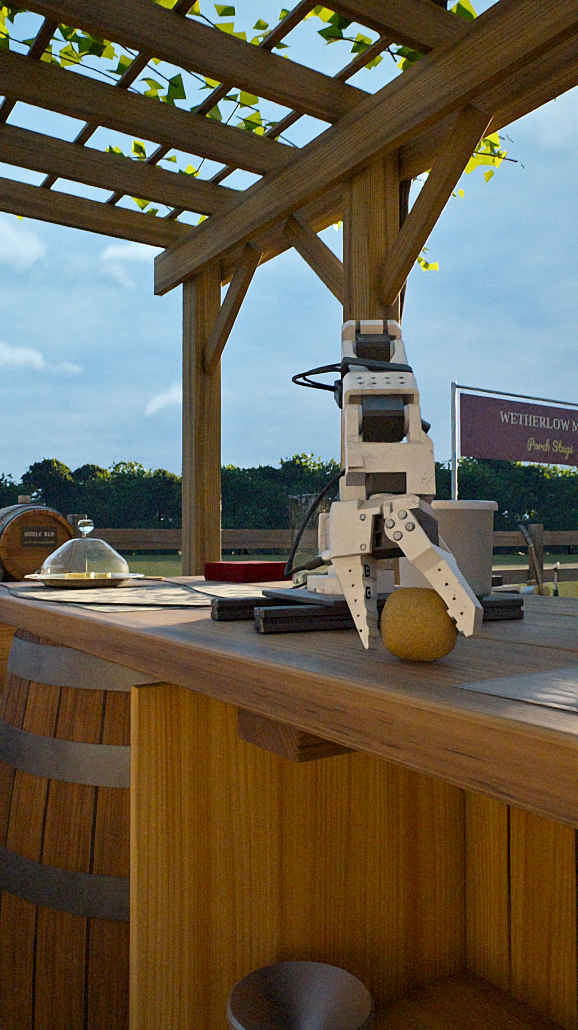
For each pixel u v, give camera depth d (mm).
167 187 3222
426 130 2502
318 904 897
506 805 979
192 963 806
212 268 3618
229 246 3211
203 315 3586
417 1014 926
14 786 1024
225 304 3419
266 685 500
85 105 2566
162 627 693
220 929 825
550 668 469
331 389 706
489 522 1033
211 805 823
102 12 2133
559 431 6664
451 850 1019
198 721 816
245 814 846
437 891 1003
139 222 3632
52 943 948
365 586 510
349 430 528
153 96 2842
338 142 2588
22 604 993
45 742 996
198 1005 809
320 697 450
